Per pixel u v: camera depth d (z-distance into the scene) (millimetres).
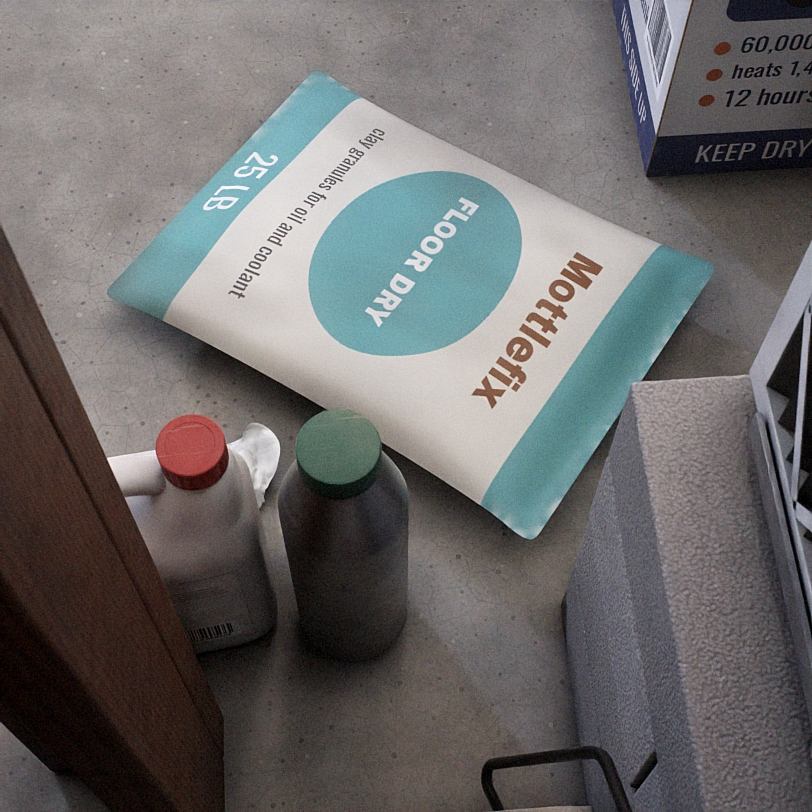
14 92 1409
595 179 1361
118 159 1370
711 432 783
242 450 1199
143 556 754
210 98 1407
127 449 1219
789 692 712
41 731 633
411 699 1114
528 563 1170
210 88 1413
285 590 1158
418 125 1392
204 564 958
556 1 1472
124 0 1470
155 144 1379
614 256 1238
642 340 1214
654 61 1292
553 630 1142
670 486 767
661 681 765
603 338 1197
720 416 787
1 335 478
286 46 1440
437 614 1148
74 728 633
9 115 1395
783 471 724
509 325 1188
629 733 868
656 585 762
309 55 1435
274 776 1085
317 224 1238
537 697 1115
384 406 1154
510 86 1416
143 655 733
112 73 1422
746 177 1363
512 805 1075
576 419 1168
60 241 1323
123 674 671
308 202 1256
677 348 1270
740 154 1340
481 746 1097
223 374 1255
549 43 1444
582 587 1035
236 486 932
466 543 1178
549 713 1109
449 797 1078
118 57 1432
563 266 1221
